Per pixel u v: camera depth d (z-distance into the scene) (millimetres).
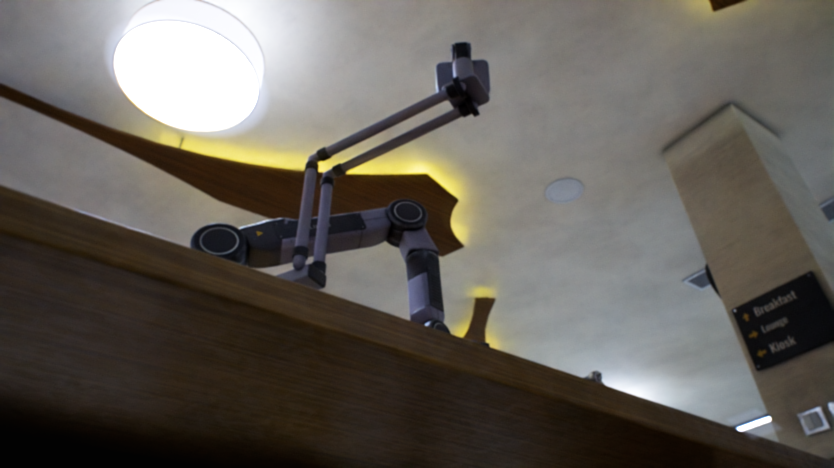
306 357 640
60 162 3345
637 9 2683
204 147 3275
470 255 4043
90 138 3215
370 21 2711
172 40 2300
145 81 2441
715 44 2825
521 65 2899
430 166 3406
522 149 3316
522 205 3667
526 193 3586
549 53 2850
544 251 4020
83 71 2893
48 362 641
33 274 520
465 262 4102
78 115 3002
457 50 1089
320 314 602
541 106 3091
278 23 2712
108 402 719
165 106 2539
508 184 3526
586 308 4566
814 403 2260
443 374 674
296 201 3479
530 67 2909
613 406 780
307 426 782
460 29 2747
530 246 3977
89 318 576
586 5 2665
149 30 2266
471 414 760
